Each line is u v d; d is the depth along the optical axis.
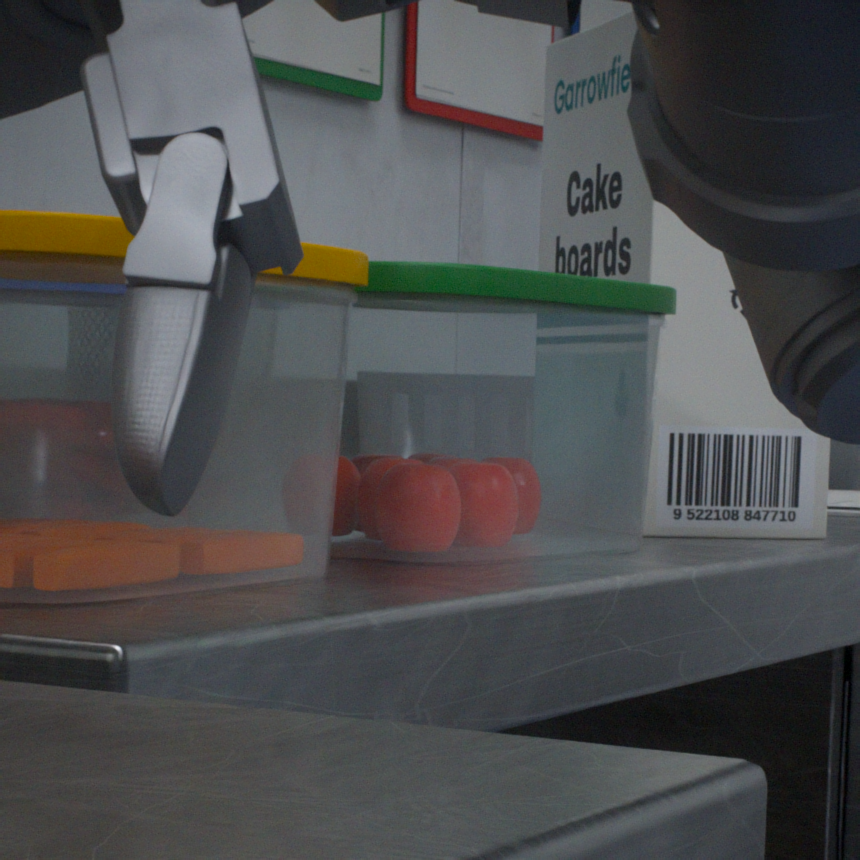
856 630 0.955
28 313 1.331
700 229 0.474
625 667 0.756
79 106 1.359
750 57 0.408
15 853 0.290
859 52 0.408
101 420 0.911
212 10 0.385
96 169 1.377
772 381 0.517
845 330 0.492
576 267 1.038
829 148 0.436
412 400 1.548
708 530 0.964
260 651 0.567
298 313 1.579
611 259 0.994
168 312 0.369
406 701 0.631
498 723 0.680
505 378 1.515
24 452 0.856
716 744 1.105
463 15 1.725
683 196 0.467
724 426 0.962
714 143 0.445
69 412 0.876
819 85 0.414
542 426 1.083
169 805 0.326
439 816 0.324
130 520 0.962
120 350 0.371
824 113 0.423
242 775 0.352
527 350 1.879
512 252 1.845
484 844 0.305
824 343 0.496
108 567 0.610
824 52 0.405
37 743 0.376
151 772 0.352
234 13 0.385
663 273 0.950
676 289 0.952
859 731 1.087
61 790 0.335
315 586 0.680
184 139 0.378
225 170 0.375
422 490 0.768
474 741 0.393
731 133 0.438
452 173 1.752
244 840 0.302
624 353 0.978
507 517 0.803
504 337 1.843
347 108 1.616
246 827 0.311
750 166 0.446
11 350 1.320
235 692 0.558
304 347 1.588
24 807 0.321
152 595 0.636
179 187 0.375
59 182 1.348
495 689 0.677
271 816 0.320
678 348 0.954
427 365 1.738
